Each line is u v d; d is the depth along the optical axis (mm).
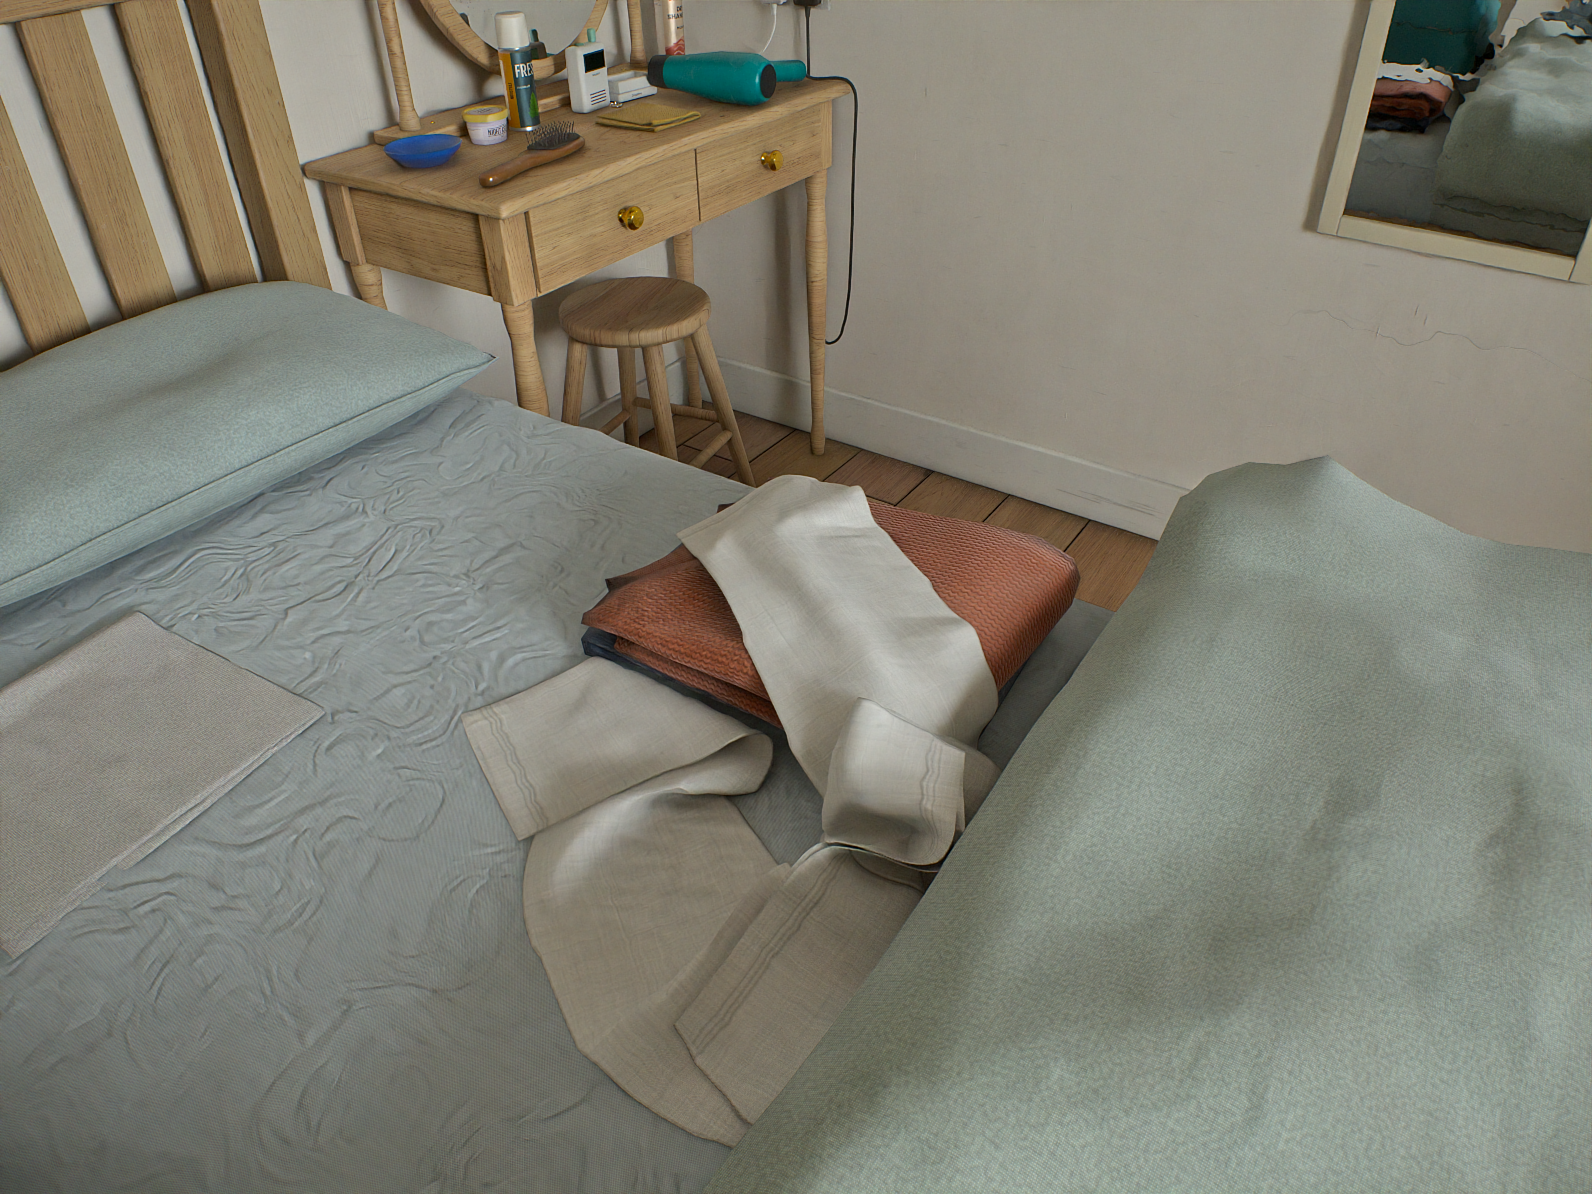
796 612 819
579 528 1099
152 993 671
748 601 835
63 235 1319
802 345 2317
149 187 1388
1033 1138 461
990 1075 481
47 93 1198
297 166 1466
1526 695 689
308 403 1132
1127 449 2007
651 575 942
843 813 728
